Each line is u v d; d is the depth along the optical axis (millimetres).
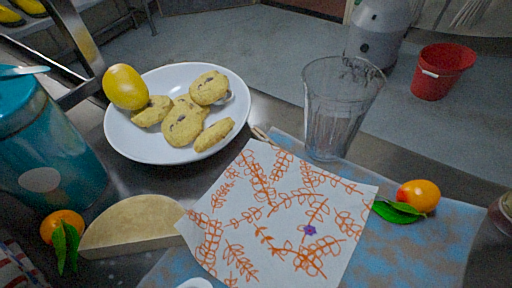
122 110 481
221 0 2625
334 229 356
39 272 356
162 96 479
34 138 307
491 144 1534
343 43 2205
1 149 292
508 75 1825
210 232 363
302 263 335
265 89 1964
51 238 345
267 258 341
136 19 2661
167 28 2571
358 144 435
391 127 1664
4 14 1746
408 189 335
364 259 333
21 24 1795
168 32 2527
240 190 401
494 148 1517
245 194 397
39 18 1838
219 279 331
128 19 2600
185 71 524
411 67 1968
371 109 1763
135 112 465
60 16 423
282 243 350
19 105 286
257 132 456
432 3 1929
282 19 2496
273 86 1976
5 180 322
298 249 345
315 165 417
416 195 328
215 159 442
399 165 407
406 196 335
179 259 351
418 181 336
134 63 2282
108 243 341
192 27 2544
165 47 2385
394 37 1669
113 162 456
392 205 346
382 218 361
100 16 2398
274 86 1975
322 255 338
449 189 378
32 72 316
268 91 1949
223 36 2412
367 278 320
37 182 336
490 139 1553
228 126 392
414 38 2117
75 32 446
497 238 337
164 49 2368
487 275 315
